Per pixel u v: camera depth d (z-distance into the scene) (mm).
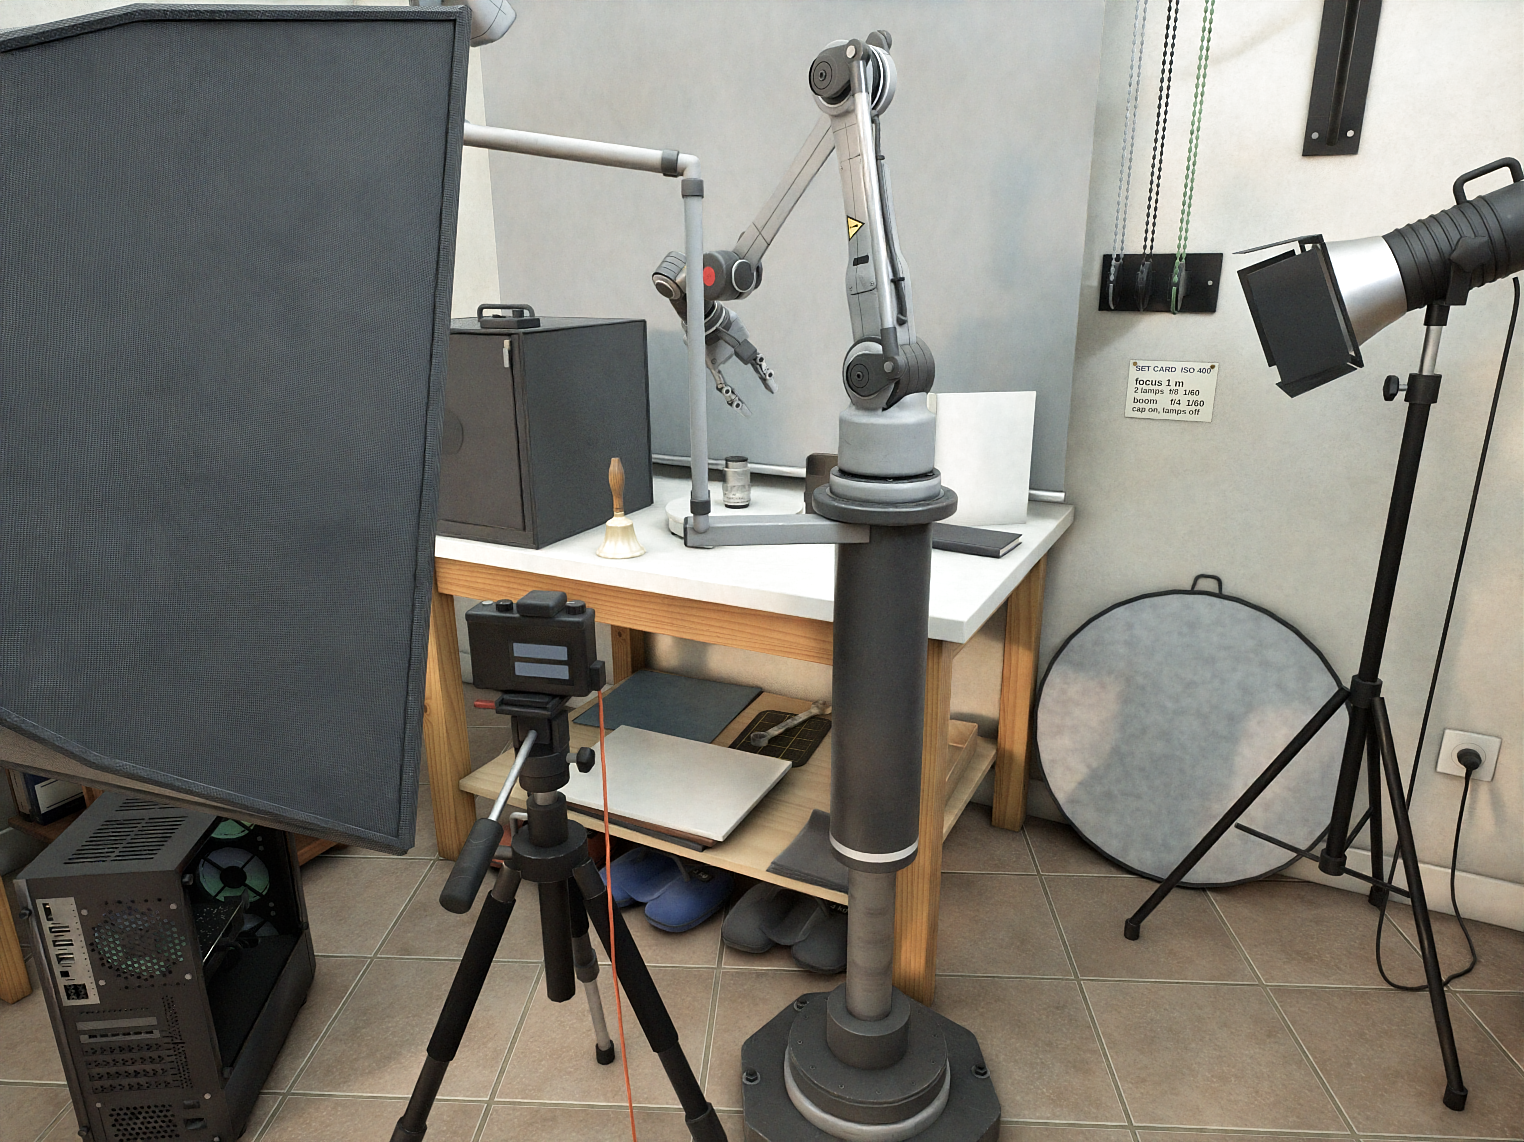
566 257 2208
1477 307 1605
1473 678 1748
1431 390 1400
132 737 504
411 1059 1542
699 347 1065
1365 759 1864
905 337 1108
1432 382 1396
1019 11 1663
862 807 1252
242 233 519
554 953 1097
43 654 478
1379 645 1522
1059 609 2057
